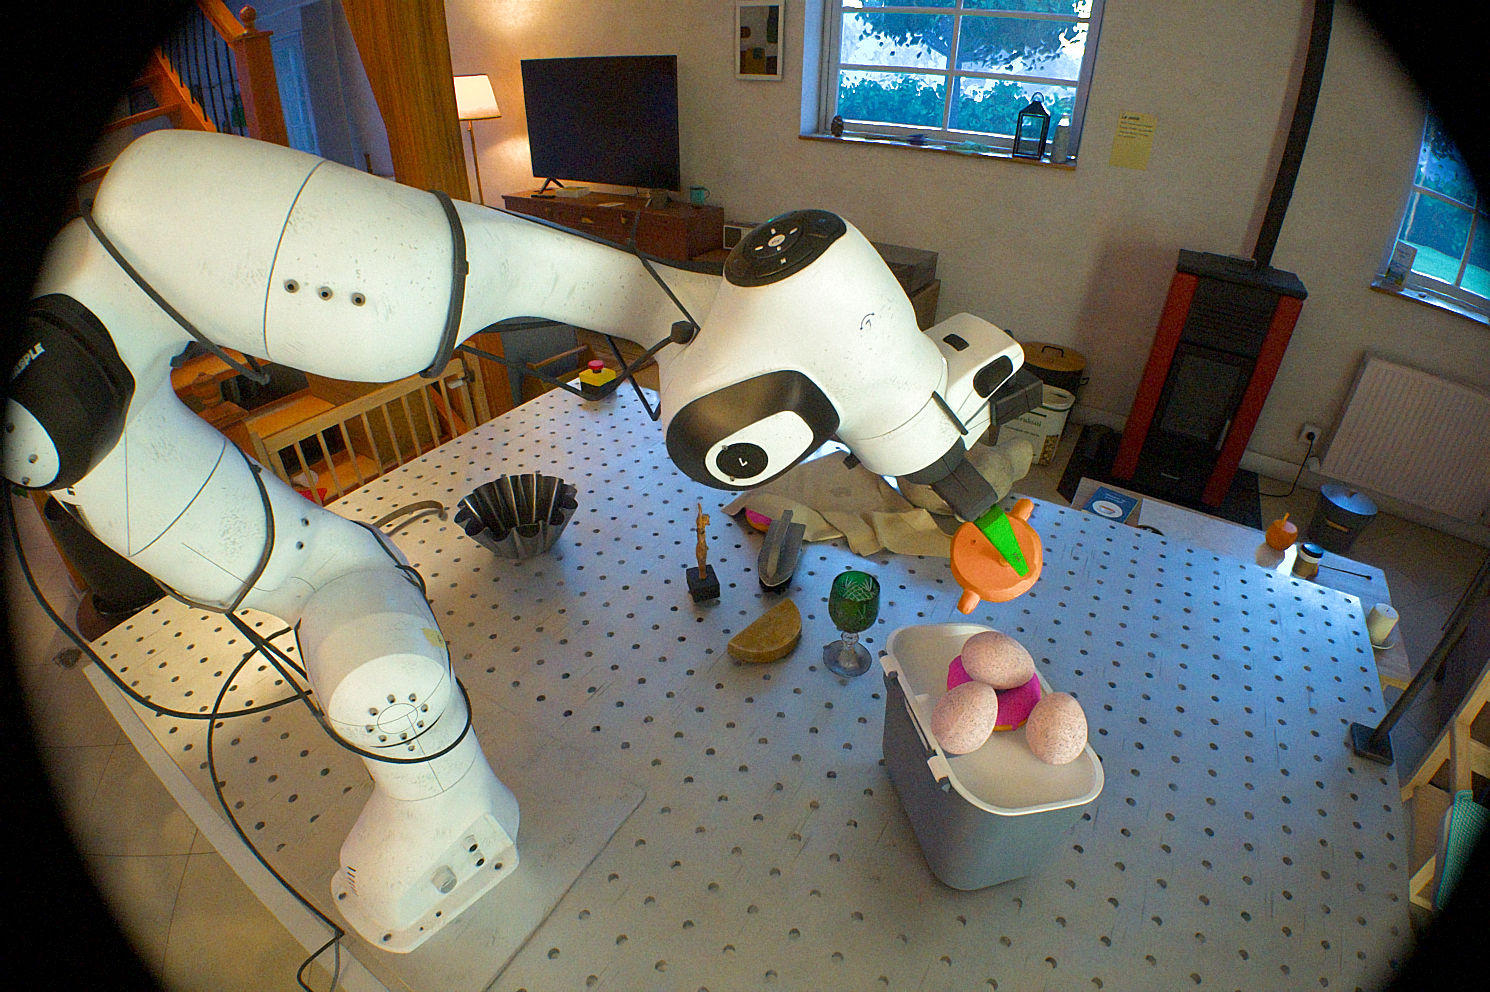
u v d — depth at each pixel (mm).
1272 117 2521
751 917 704
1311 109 2343
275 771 813
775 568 1100
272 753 835
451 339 351
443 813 659
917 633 805
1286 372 2965
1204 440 2773
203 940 1300
